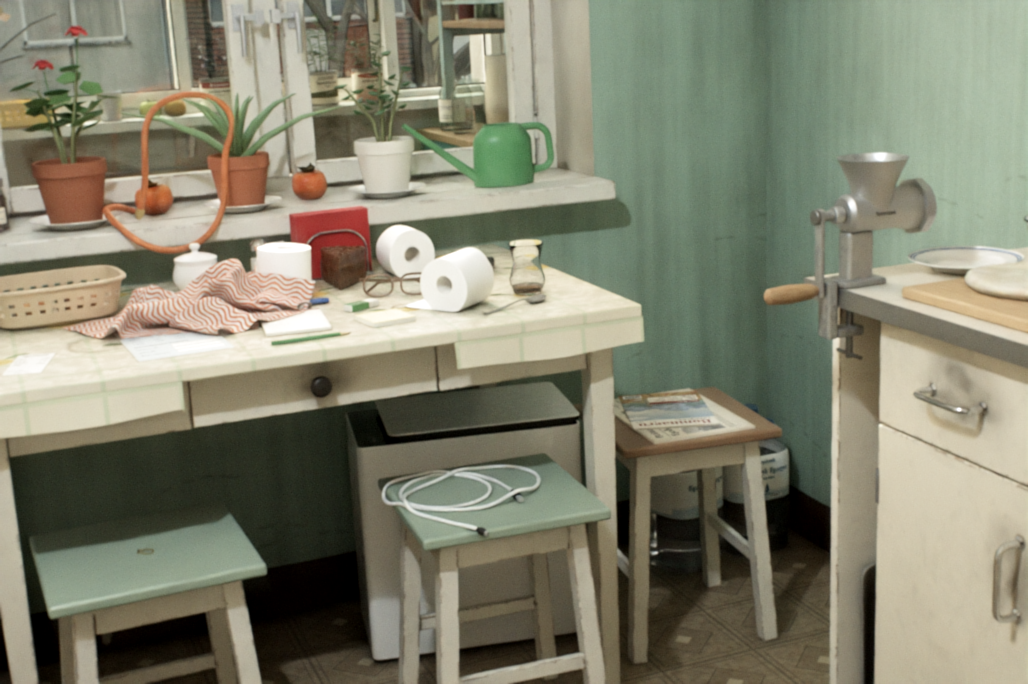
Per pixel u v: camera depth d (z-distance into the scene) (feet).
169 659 9.110
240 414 7.047
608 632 8.118
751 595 9.646
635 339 7.621
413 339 7.137
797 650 8.823
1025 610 5.500
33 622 9.060
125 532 7.412
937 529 5.960
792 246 10.212
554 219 9.846
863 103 9.175
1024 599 5.497
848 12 9.195
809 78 9.719
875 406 6.754
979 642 5.796
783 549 10.401
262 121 9.127
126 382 6.634
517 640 9.056
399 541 8.723
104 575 6.859
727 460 8.710
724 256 10.433
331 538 9.722
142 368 6.740
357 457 8.573
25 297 7.594
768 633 8.958
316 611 9.722
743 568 10.096
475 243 9.659
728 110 10.184
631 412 8.984
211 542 7.216
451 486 7.872
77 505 9.007
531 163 9.652
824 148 9.662
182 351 7.021
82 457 8.954
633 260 10.152
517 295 7.967
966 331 5.470
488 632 8.999
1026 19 7.681
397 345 7.111
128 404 6.652
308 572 9.711
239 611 7.007
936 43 8.412
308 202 9.267
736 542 9.196
